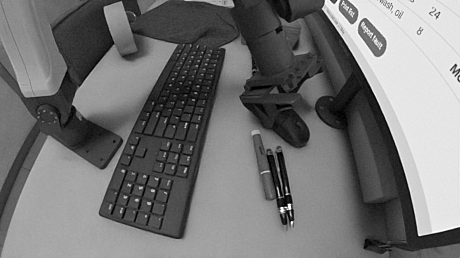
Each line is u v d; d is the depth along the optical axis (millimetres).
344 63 399
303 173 295
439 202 82
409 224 105
